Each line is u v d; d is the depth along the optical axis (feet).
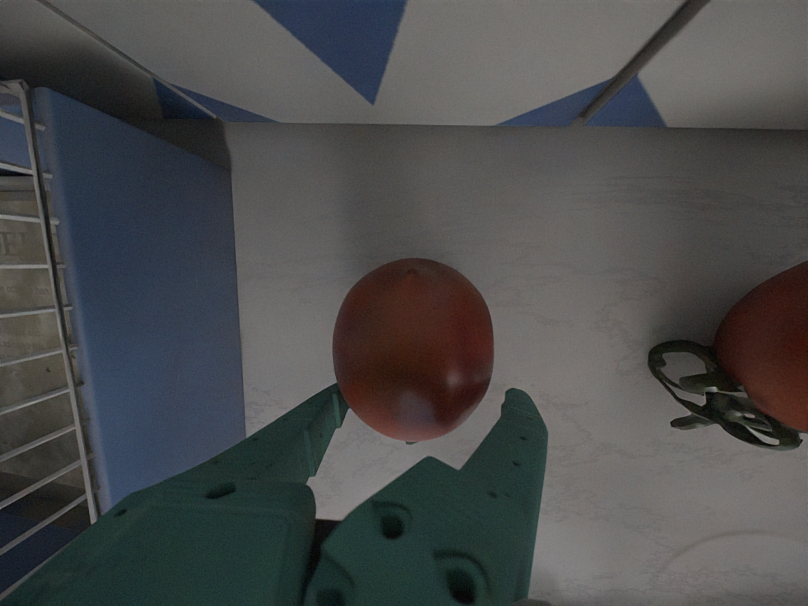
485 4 0.192
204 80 0.309
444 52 0.239
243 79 0.301
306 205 0.426
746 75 0.235
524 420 0.242
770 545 0.392
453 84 0.279
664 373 0.380
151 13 0.224
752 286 0.348
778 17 0.183
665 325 0.371
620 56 0.226
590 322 0.386
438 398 0.215
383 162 0.398
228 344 0.451
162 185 0.329
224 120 0.403
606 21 0.196
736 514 0.393
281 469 0.212
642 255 0.363
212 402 0.425
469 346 0.217
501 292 0.399
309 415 0.268
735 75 0.236
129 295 0.301
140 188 0.306
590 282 0.378
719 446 0.383
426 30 0.218
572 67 0.242
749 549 0.398
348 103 0.331
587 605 0.452
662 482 0.403
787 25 0.188
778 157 0.324
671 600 0.428
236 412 0.480
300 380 0.475
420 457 0.460
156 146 0.320
